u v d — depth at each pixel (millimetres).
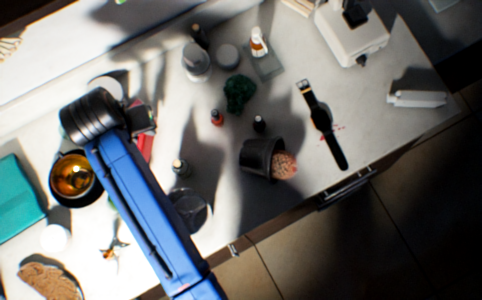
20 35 973
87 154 859
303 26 1288
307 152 1221
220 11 1235
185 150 1224
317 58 1270
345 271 2044
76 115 853
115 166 857
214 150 1223
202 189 1204
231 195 1201
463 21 1365
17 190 1166
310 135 1230
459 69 1660
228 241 1179
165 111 1244
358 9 1199
